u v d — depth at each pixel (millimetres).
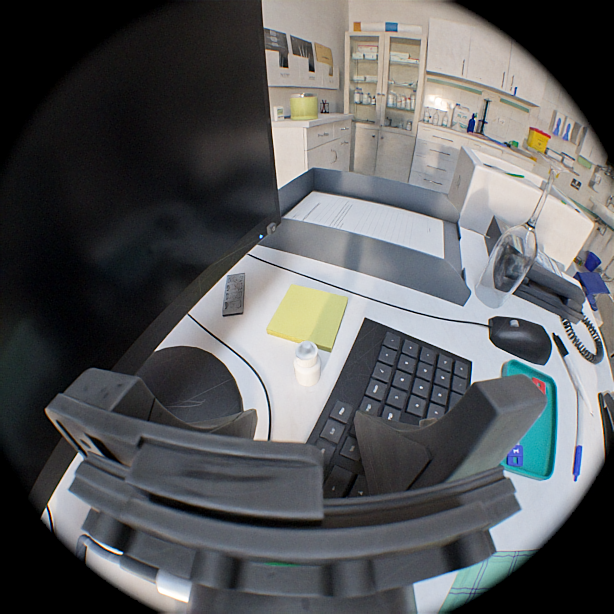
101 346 104
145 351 137
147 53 57
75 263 79
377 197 468
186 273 153
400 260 279
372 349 224
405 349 218
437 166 1834
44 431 68
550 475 111
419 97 1520
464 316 266
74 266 79
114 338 111
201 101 102
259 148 169
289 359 241
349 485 146
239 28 86
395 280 305
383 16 1163
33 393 64
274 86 1110
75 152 58
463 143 1540
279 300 296
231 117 129
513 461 141
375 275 316
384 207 450
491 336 237
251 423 127
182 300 157
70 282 79
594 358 178
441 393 187
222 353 247
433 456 52
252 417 130
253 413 133
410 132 1828
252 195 187
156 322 140
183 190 124
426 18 998
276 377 228
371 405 183
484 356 226
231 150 144
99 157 70
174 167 111
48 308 70
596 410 141
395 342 223
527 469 131
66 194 63
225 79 106
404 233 382
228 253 188
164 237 125
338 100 1938
